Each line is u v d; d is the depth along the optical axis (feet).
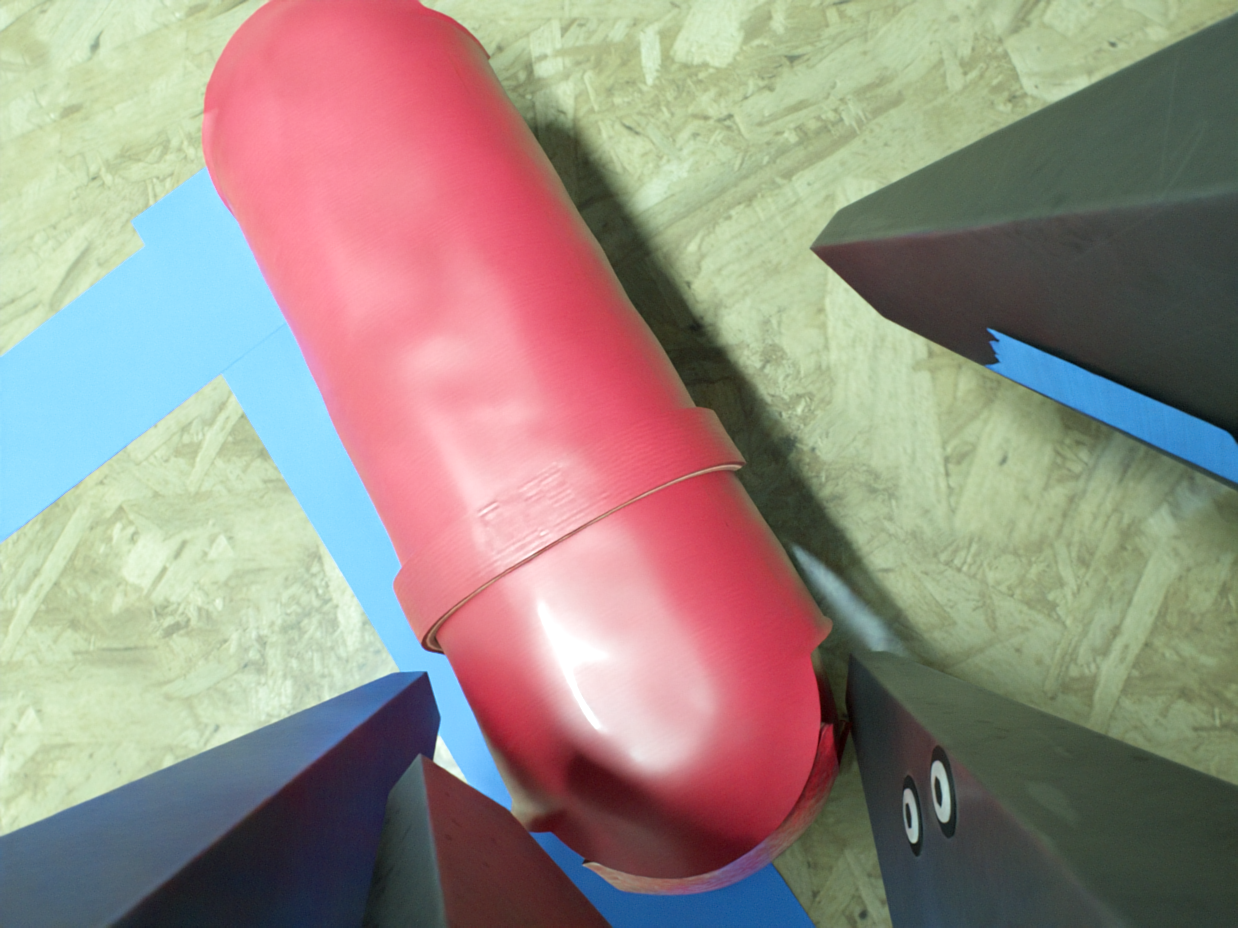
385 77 0.483
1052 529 0.592
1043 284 0.243
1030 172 0.235
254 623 0.656
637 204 0.682
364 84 0.483
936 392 0.621
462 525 0.419
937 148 0.658
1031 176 0.234
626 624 0.404
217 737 0.642
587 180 0.692
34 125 0.779
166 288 0.724
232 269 0.719
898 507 0.609
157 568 0.676
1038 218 0.219
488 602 0.420
